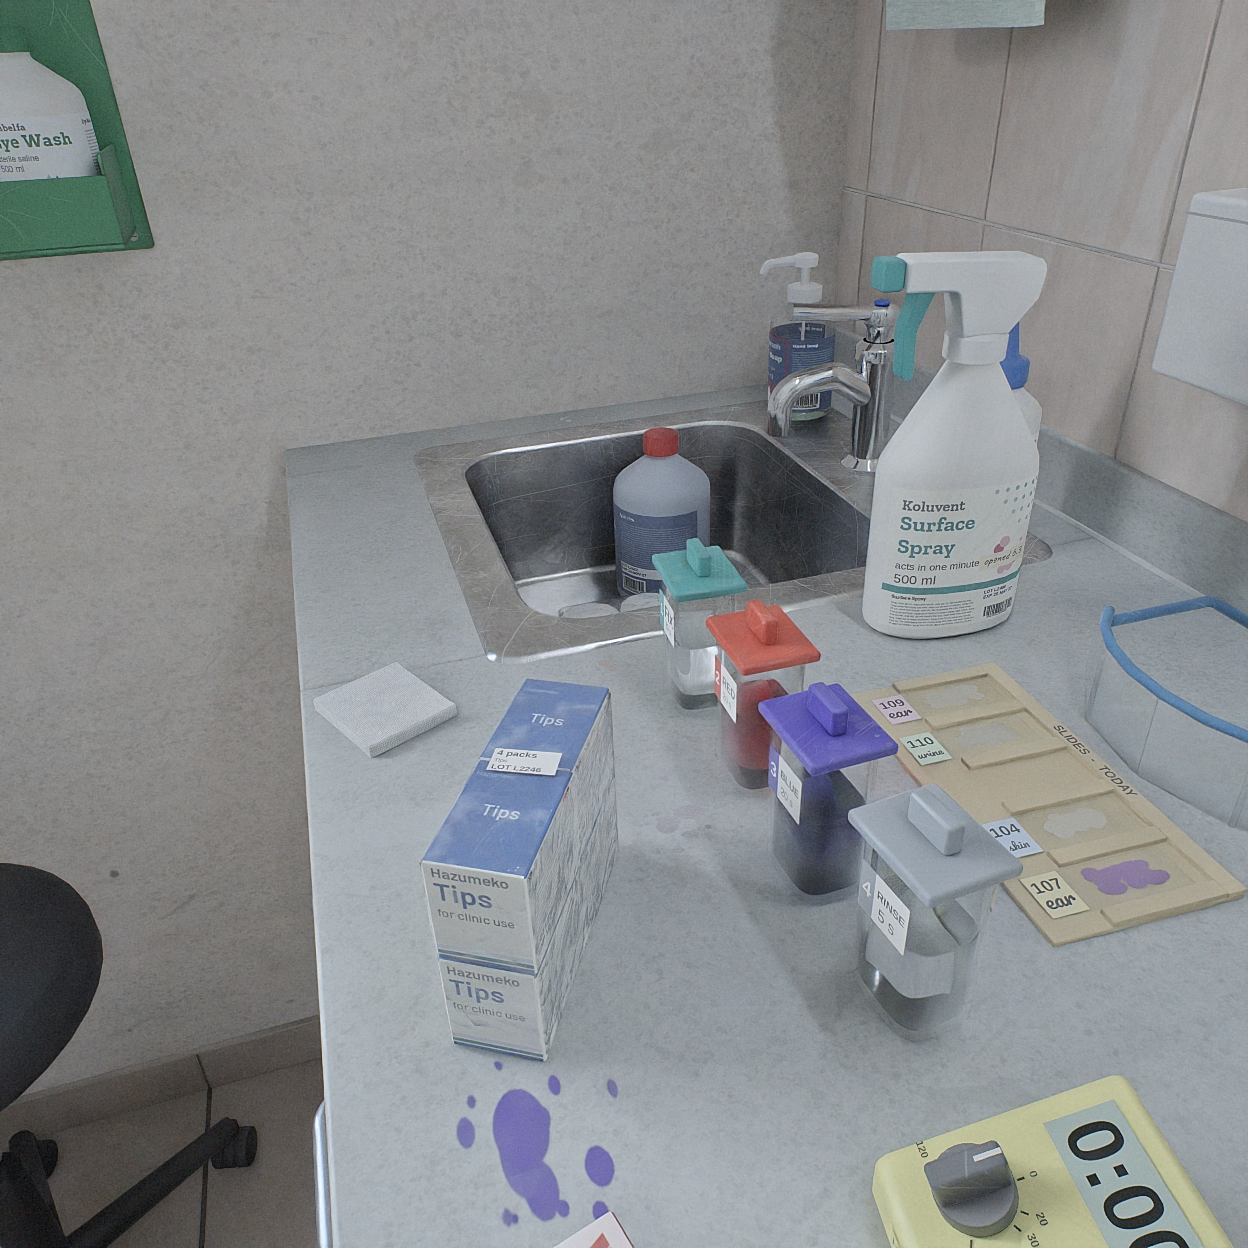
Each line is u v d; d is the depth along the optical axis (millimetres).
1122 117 697
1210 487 682
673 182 1008
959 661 639
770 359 1010
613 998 427
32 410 934
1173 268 683
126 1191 1187
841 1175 359
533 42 912
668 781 548
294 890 1293
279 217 918
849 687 619
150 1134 1350
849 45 996
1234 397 609
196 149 874
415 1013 424
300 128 890
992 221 844
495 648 666
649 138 981
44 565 1004
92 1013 1290
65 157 777
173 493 1008
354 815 534
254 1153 1312
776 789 461
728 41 960
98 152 782
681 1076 394
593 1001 426
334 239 940
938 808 370
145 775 1150
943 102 879
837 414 1034
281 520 1054
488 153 944
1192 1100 379
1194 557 696
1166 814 512
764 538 1025
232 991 1343
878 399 867
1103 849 484
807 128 1022
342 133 901
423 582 758
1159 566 727
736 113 994
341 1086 396
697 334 1093
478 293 1003
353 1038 415
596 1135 375
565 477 1015
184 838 1206
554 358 1058
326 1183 455
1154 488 718
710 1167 363
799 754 425
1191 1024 407
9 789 1108
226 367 966
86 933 931
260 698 1146
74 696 1079
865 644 660
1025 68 777
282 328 964
